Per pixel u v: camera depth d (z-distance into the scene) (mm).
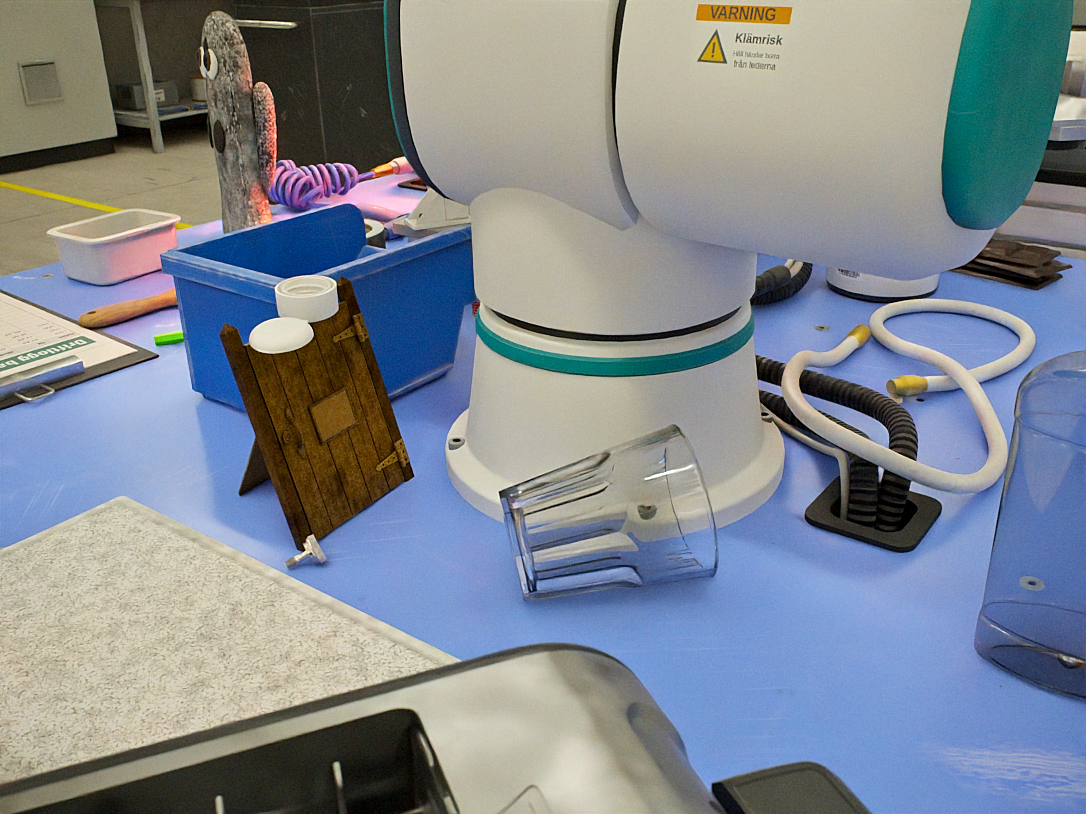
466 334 980
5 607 585
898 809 445
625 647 549
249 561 623
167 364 924
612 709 248
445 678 255
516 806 218
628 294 605
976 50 445
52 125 5807
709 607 580
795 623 565
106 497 705
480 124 597
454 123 611
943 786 456
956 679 521
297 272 912
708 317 631
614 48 534
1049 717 495
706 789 243
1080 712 498
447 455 723
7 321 1022
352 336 687
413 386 851
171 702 510
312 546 617
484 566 621
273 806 242
